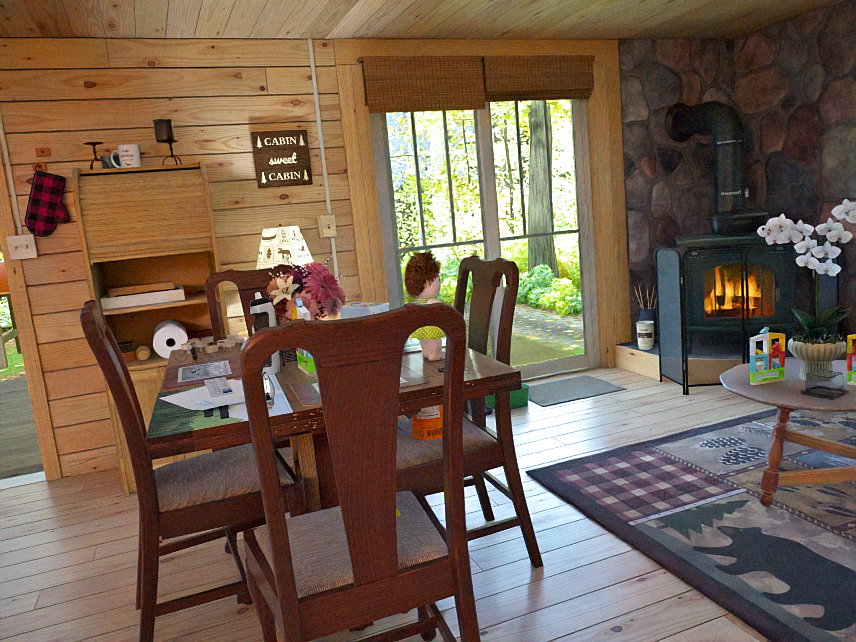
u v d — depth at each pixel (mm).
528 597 1999
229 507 1836
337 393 1218
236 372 1974
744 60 4535
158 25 3140
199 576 2298
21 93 3150
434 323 1229
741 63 4561
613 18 3767
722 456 2875
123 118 3318
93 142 3101
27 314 3248
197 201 3060
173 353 2415
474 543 2349
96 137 3284
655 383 4090
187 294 3416
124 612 2119
